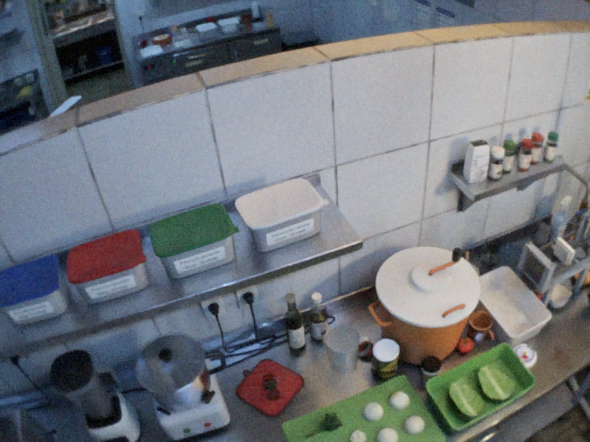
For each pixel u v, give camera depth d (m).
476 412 1.376
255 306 1.643
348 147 1.381
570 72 1.532
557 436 2.080
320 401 1.511
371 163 1.449
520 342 1.568
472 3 2.754
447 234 1.801
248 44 4.658
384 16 3.892
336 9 4.749
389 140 1.420
